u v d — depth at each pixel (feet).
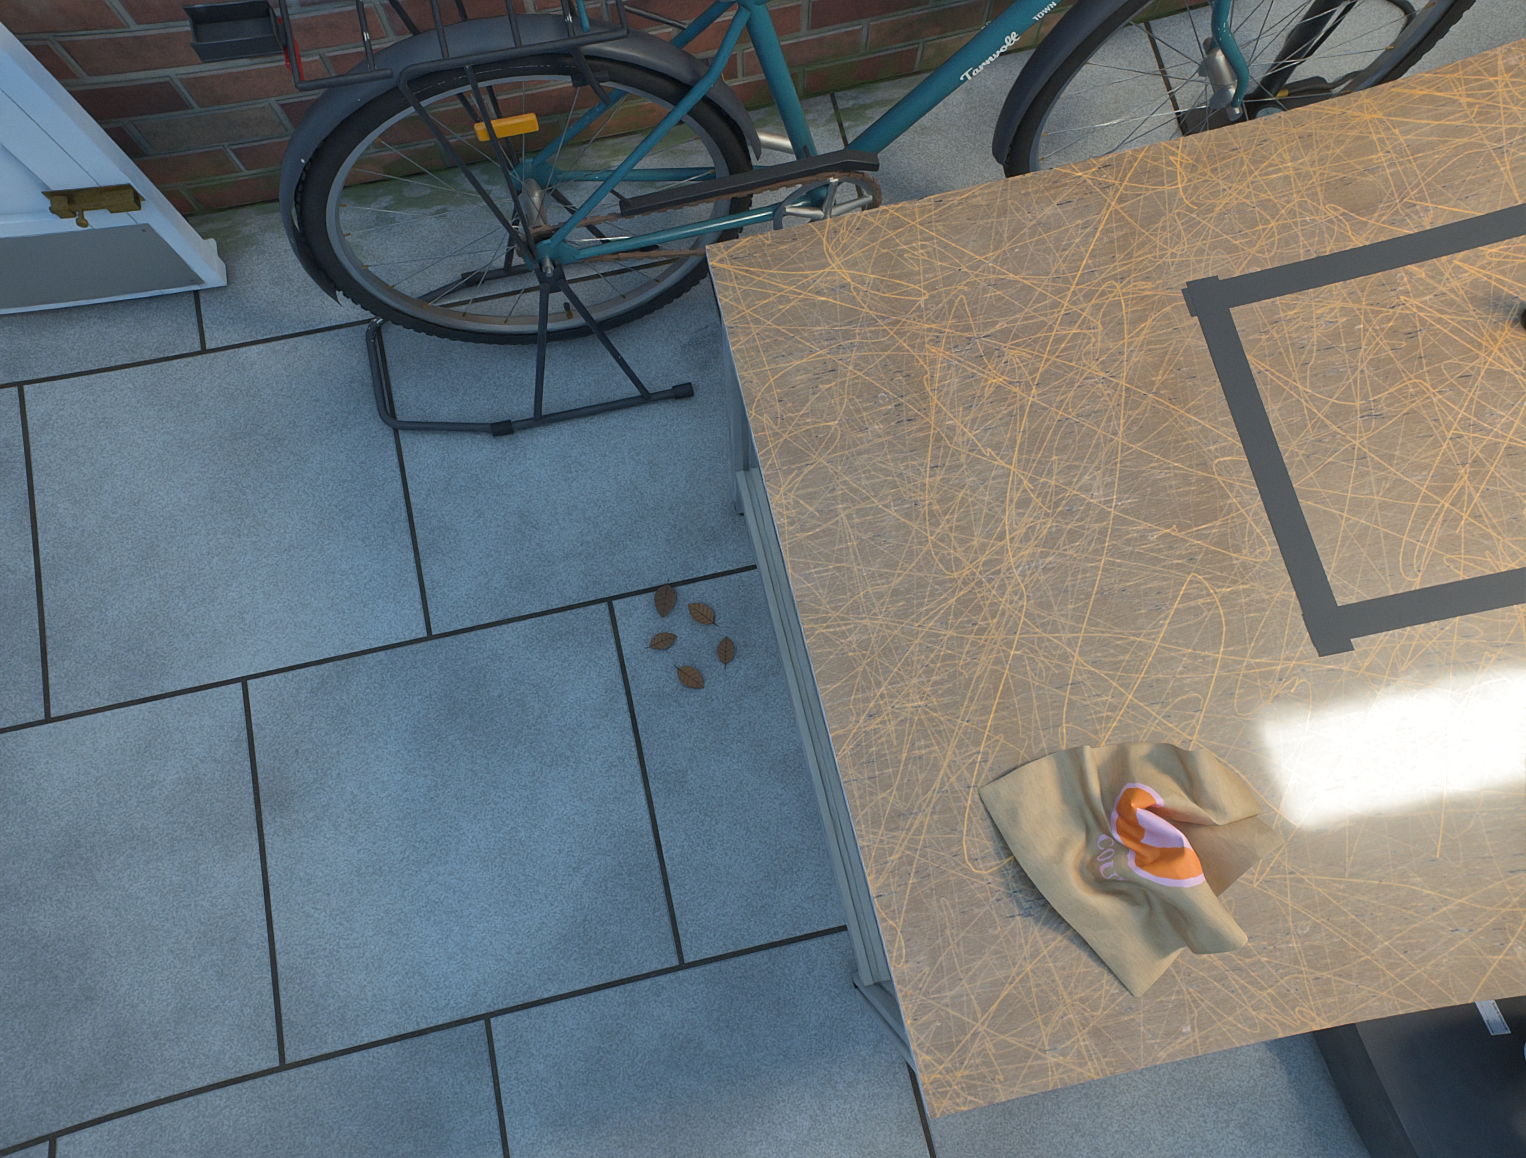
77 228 5.601
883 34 6.217
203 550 5.867
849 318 3.497
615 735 5.577
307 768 5.557
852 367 3.453
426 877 5.408
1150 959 2.947
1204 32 6.623
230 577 5.826
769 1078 5.150
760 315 3.504
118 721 5.634
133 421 6.065
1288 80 6.525
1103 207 3.585
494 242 6.332
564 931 5.332
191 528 5.900
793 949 5.296
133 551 5.870
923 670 3.194
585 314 5.289
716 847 5.425
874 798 3.099
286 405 6.082
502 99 6.030
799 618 3.255
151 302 6.253
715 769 5.525
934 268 3.539
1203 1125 5.084
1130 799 2.898
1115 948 2.937
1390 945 2.986
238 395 6.100
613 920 5.342
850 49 6.265
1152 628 3.219
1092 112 6.500
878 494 3.340
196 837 5.477
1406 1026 4.663
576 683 5.651
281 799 5.518
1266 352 3.443
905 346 3.469
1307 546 3.277
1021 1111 5.103
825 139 6.483
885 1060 5.164
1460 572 3.251
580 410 5.983
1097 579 3.260
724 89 4.511
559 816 5.475
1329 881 3.029
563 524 5.881
